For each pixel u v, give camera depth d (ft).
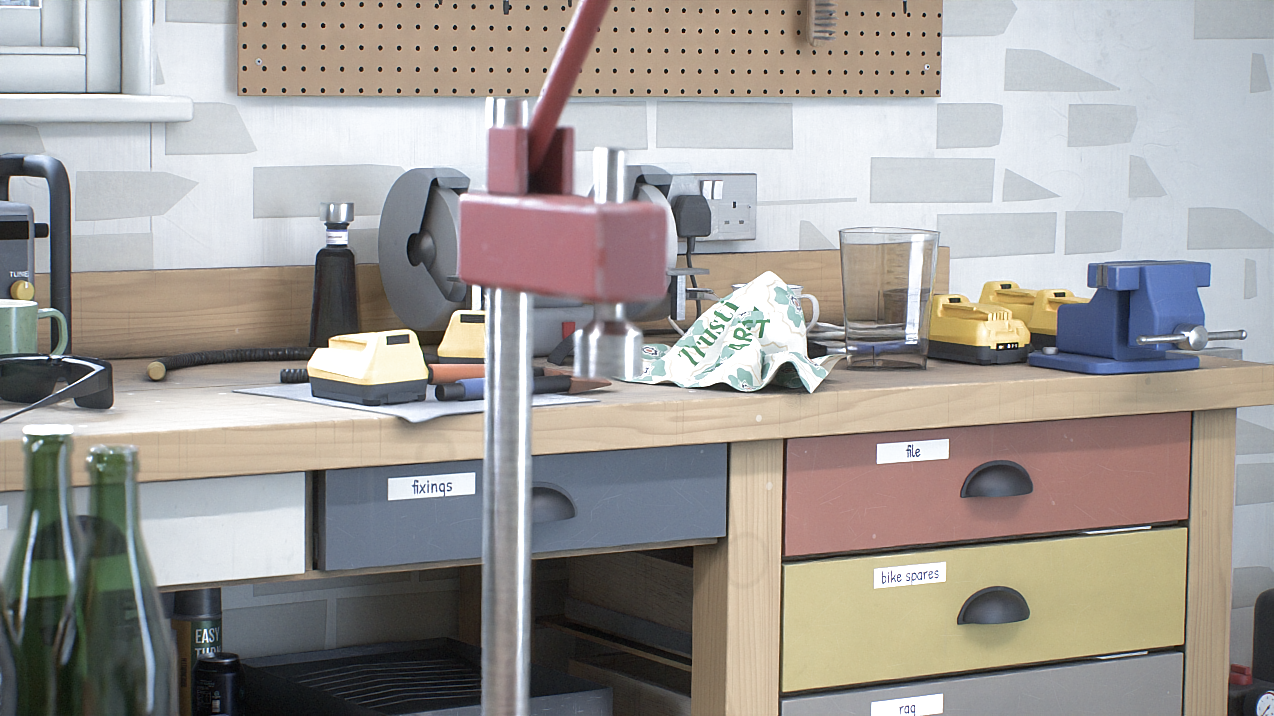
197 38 12.273
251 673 12.103
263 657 12.304
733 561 11.372
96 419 10.256
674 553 13.010
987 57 14.337
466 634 12.969
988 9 14.314
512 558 6.243
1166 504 12.451
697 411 11.073
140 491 10.119
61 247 11.253
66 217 11.251
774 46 13.618
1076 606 12.252
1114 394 12.085
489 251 6.136
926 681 11.939
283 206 12.532
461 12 12.791
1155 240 14.970
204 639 11.994
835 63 13.797
